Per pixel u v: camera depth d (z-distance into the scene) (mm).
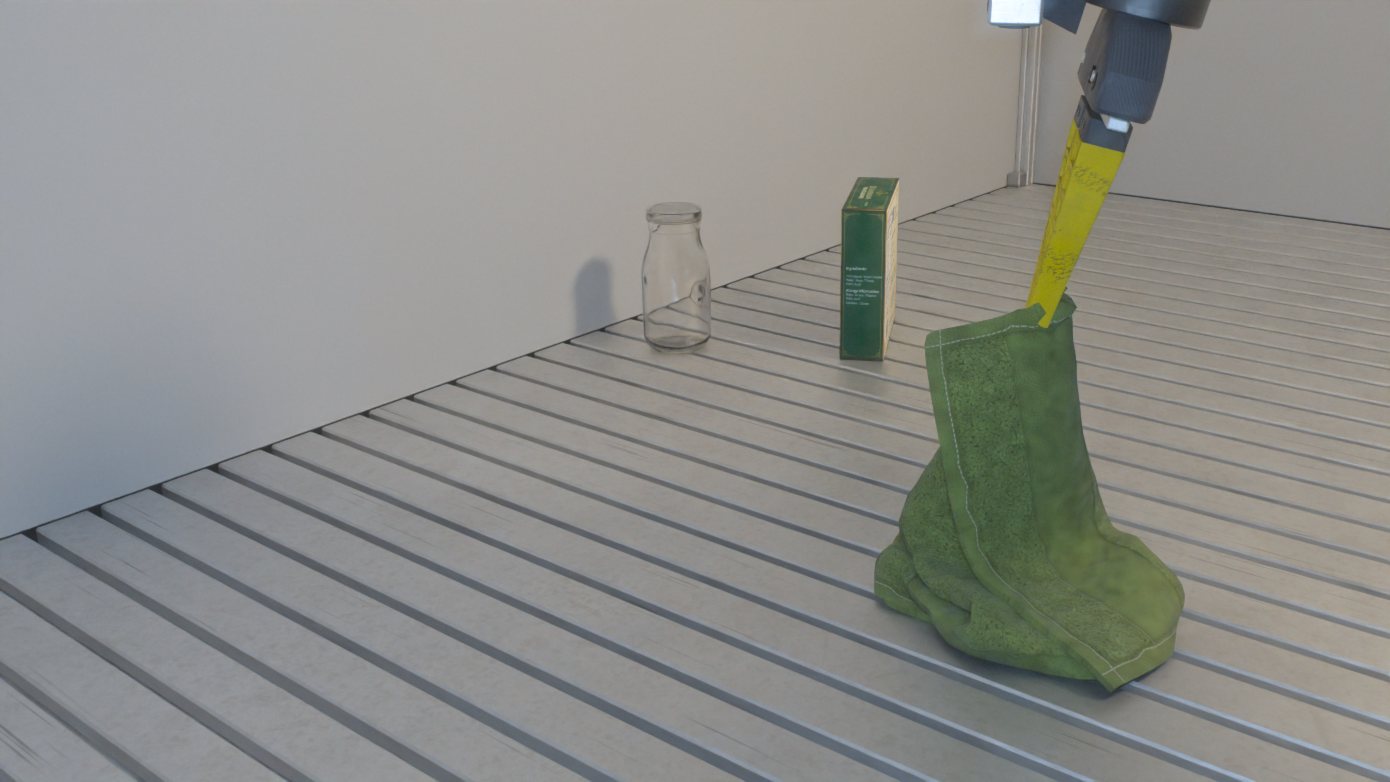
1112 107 630
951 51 1635
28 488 893
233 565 845
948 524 784
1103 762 639
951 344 740
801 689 702
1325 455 964
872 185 1214
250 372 1000
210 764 653
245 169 963
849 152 1519
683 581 813
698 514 898
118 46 877
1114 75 627
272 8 953
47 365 885
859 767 639
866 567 824
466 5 1079
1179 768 633
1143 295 1334
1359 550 831
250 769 649
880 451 992
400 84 1047
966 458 741
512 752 657
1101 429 1021
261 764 654
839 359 1178
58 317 884
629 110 1242
